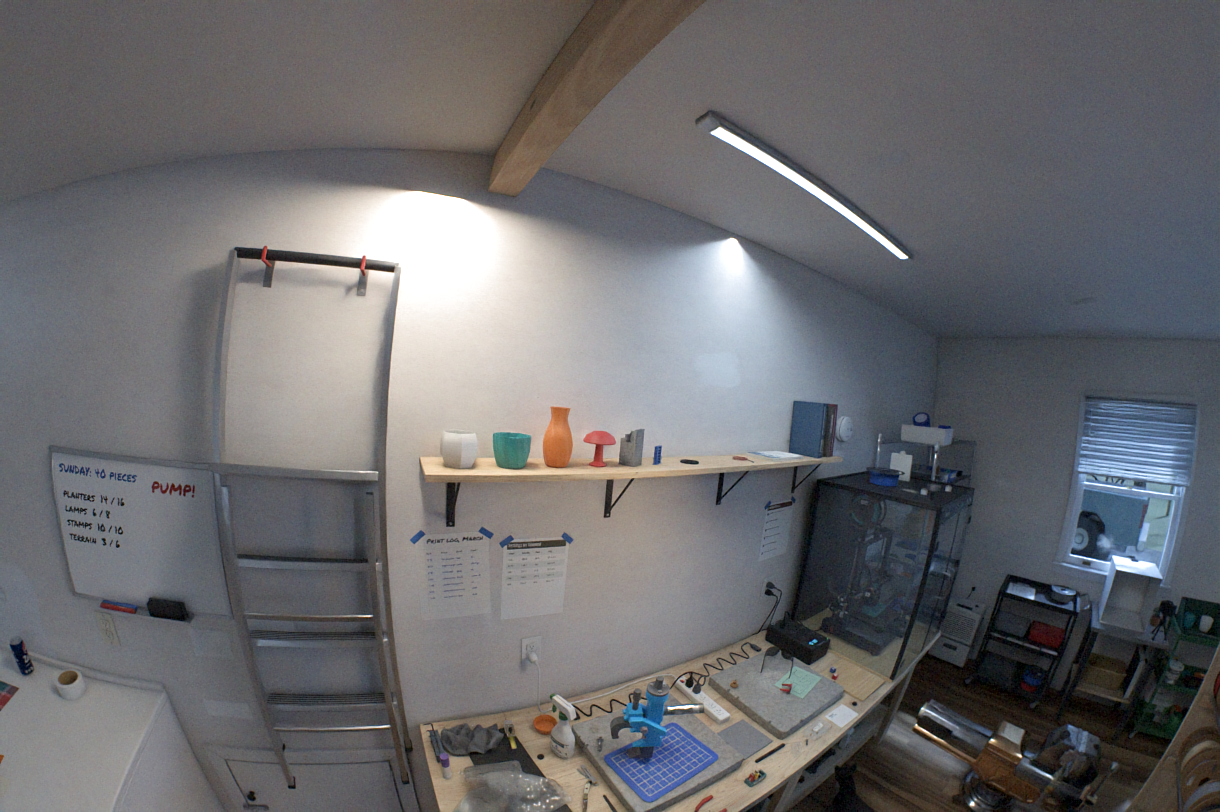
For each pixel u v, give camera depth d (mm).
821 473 1941
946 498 1401
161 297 672
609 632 1370
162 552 672
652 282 1373
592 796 838
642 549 1415
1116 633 1000
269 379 844
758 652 1606
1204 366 839
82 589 505
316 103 659
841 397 1996
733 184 1155
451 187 1037
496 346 1135
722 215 1397
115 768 284
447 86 722
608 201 1274
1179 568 848
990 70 420
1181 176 283
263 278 817
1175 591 830
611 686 1392
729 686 1320
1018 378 2190
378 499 994
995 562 2183
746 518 1671
